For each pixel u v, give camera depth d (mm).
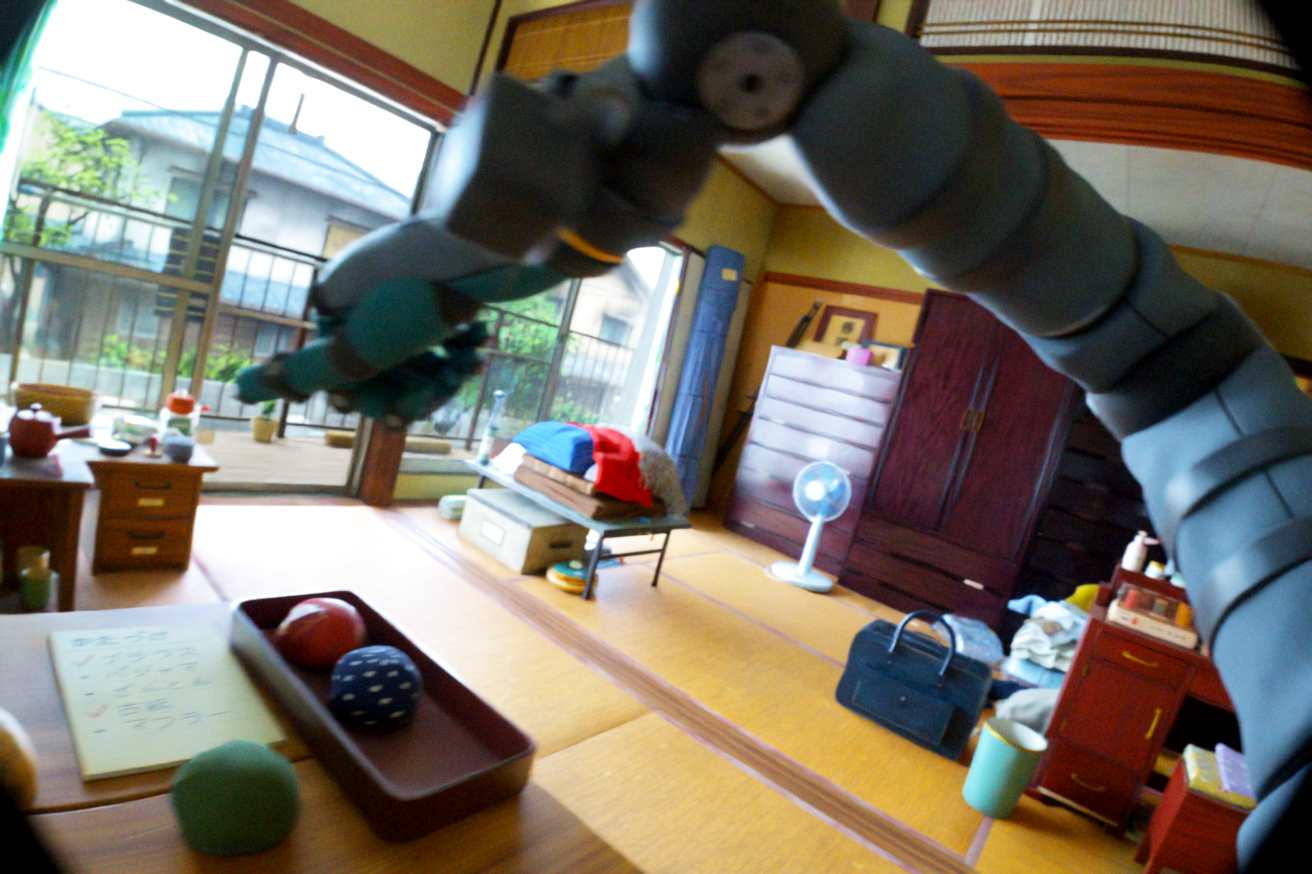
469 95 2735
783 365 4274
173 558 1785
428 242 220
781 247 4843
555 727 1625
